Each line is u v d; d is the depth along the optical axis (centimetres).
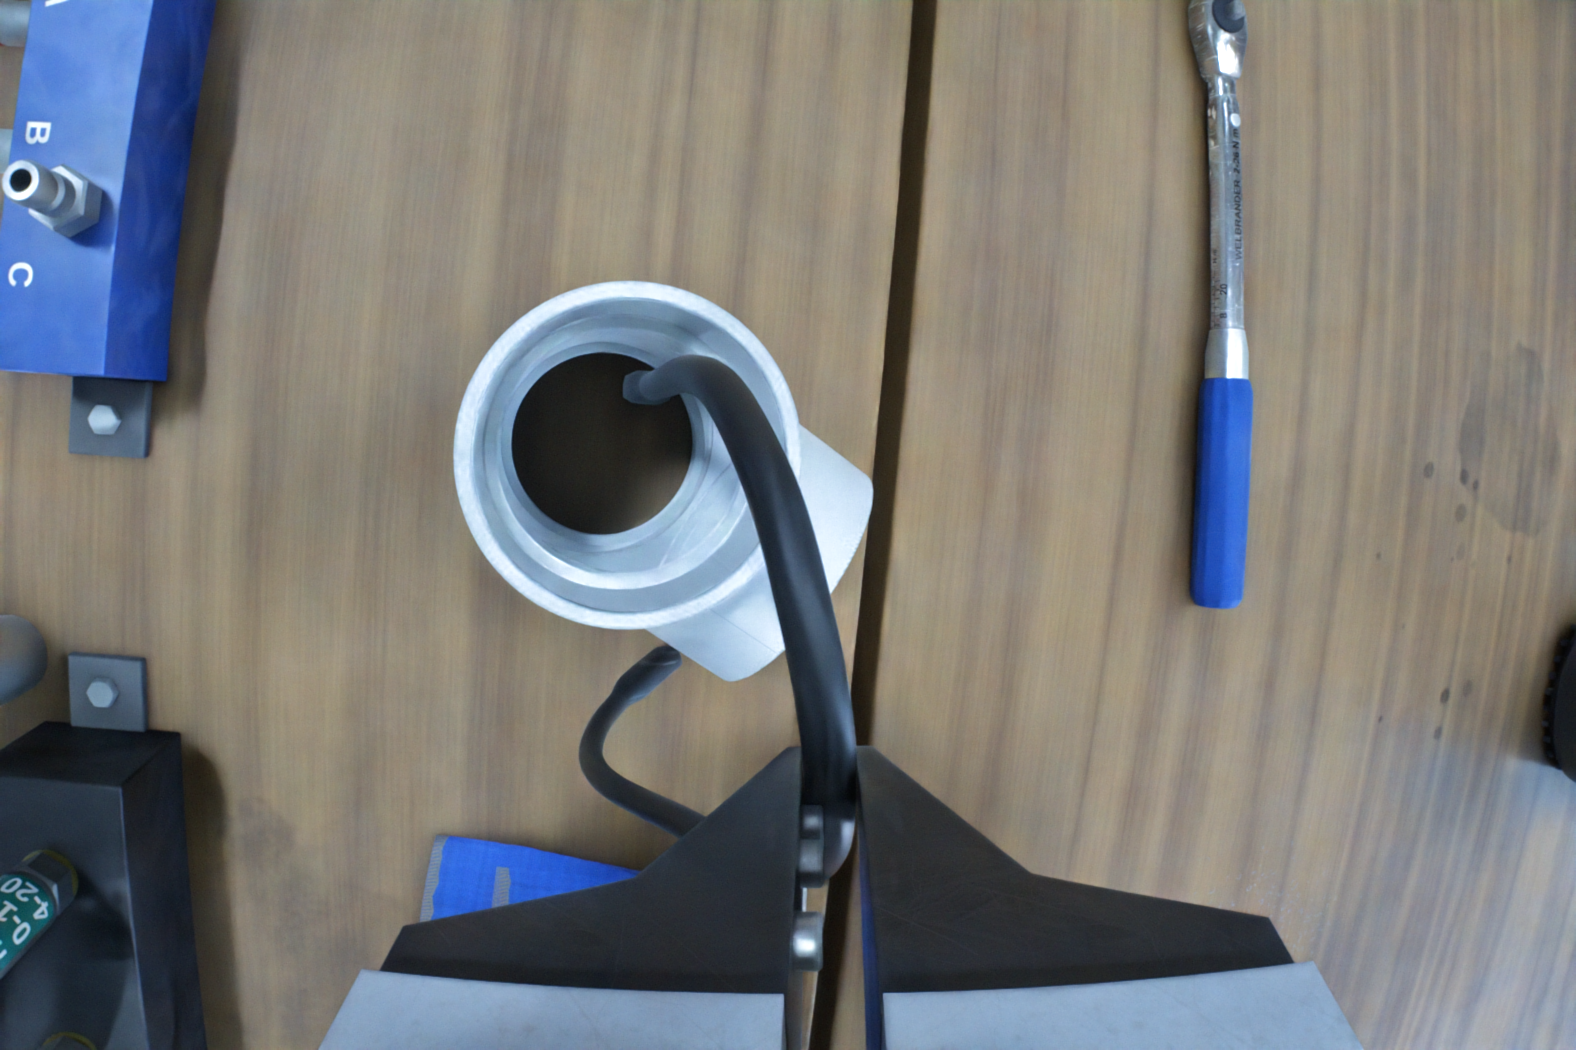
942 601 36.9
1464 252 43.4
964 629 37.3
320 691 31.1
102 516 28.5
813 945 8.3
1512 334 45.0
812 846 10.6
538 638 32.9
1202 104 38.0
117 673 28.6
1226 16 35.9
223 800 30.4
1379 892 46.4
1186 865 41.9
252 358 29.4
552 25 30.8
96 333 23.7
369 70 29.3
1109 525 38.6
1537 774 49.8
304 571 30.6
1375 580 43.4
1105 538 38.6
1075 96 36.3
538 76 30.9
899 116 34.4
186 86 26.6
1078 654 38.9
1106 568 38.8
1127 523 38.8
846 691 11.5
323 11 28.6
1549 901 52.1
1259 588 41.2
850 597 35.9
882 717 36.7
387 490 31.1
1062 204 36.6
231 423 29.4
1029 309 36.6
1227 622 40.9
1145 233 37.7
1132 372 38.2
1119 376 38.0
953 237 35.5
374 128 29.6
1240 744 41.9
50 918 22.3
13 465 27.4
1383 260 41.7
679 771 34.8
